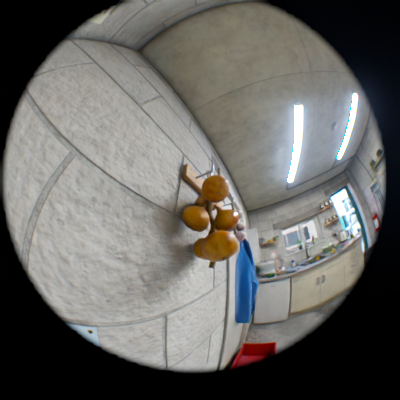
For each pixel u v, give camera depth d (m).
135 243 0.125
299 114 0.484
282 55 0.197
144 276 0.107
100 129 0.120
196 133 0.604
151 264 0.129
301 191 1.522
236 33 0.175
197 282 0.189
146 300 0.082
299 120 0.524
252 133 0.790
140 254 0.123
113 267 0.079
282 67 0.278
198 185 0.337
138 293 0.081
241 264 0.582
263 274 0.994
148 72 0.319
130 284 0.082
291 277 0.632
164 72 0.445
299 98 0.410
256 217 2.015
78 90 0.067
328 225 0.803
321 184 1.260
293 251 1.121
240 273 0.536
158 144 0.256
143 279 0.103
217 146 0.939
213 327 0.115
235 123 0.741
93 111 0.106
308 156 0.846
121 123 0.163
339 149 0.547
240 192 1.556
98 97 0.112
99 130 0.118
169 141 0.308
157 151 0.244
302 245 1.099
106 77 0.121
